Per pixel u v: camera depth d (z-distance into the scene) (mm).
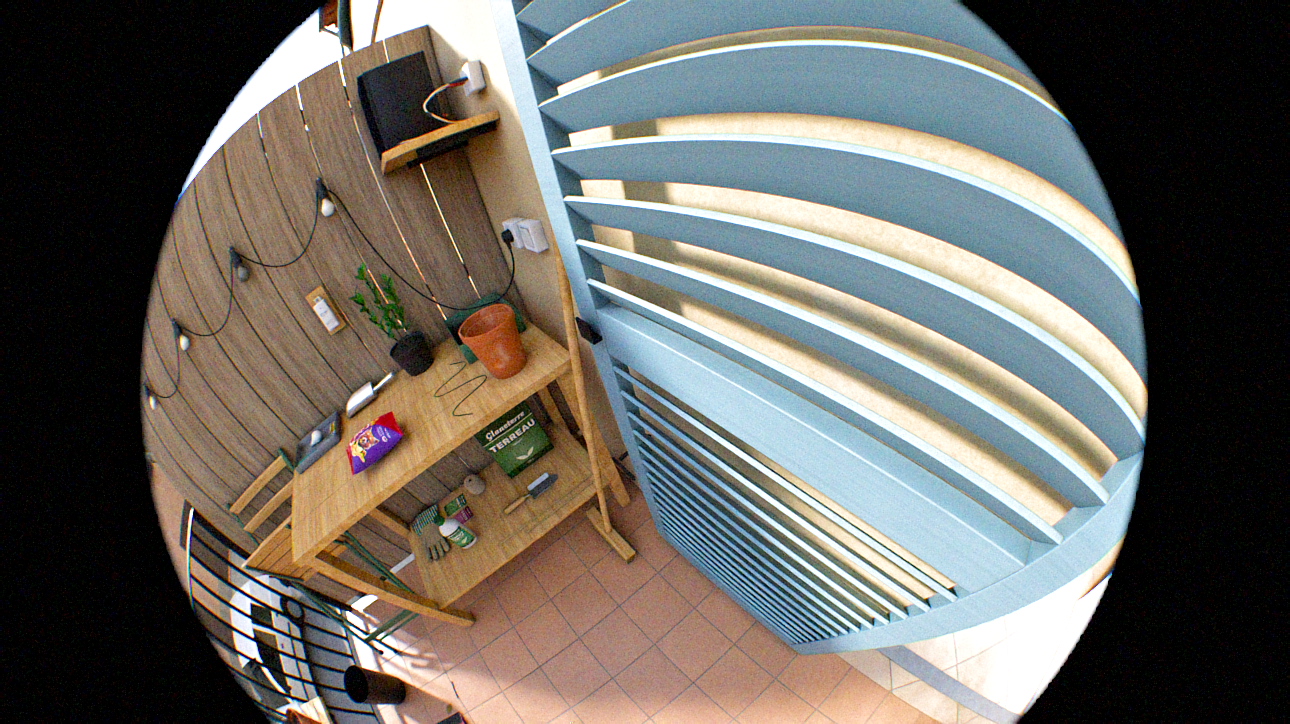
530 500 1235
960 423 184
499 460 1228
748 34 171
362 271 679
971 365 203
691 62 158
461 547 1114
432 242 843
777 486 563
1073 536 91
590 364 969
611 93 226
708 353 390
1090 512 79
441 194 787
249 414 593
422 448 683
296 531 537
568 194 380
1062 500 144
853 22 87
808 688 773
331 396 805
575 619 1091
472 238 922
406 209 740
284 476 740
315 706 365
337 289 701
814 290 299
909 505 237
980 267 160
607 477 1217
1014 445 141
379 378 908
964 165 129
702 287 306
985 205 96
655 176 279
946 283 136
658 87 197
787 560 537
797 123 206
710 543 805
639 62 258
